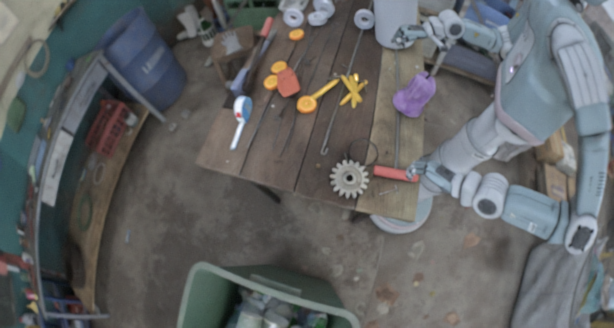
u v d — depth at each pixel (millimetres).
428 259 1088
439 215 1172
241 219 1246
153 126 1559
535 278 751
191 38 1967
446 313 951
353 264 1118
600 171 75
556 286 503
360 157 528
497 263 1012
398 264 1096
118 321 964
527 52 202
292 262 1143
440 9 1044
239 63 1718
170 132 1517
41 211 696
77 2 550
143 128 1565
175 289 1096
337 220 1212
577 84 85
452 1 949
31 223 392
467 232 1115
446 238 1119
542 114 222
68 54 762
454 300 975
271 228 1218
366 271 1098
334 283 1087
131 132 1288
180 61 1831
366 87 604
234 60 1739
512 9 898
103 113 1250
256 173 531
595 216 85
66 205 1046
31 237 358
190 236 1221
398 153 526
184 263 1159
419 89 470
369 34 694
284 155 544
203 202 1297
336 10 764
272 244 1185
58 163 642
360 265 1113
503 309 877
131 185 1377
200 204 1293
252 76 638
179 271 1140
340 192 476
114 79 1122
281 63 638
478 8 881
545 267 698
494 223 1110
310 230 1202
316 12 721
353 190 475
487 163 1259
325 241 1175
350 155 532
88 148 1285
